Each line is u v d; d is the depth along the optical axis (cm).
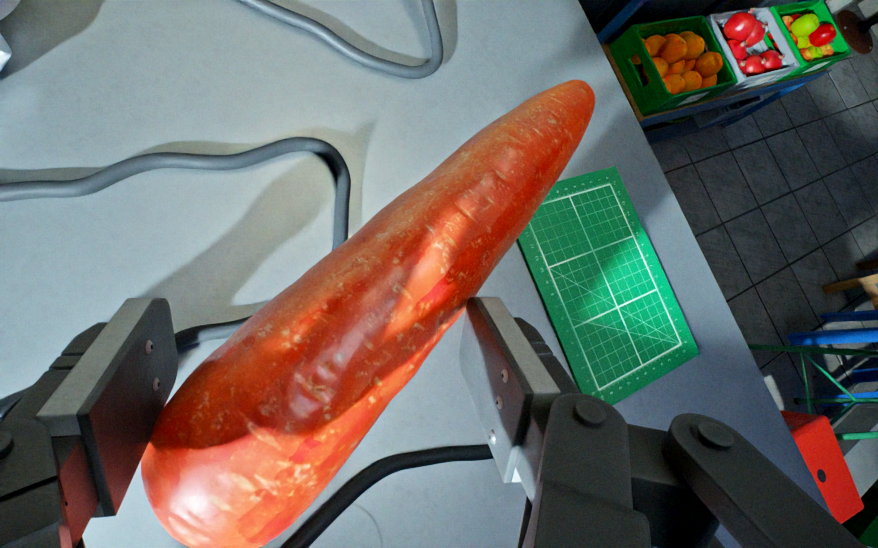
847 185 260.6
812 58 181.4
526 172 12.2
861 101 291.2
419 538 28.5
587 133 42.8
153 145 28.9
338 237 30.7
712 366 41.0
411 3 39.3
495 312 10.5
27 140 26.5
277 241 30.1
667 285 41.1
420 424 30.4
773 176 237.8
